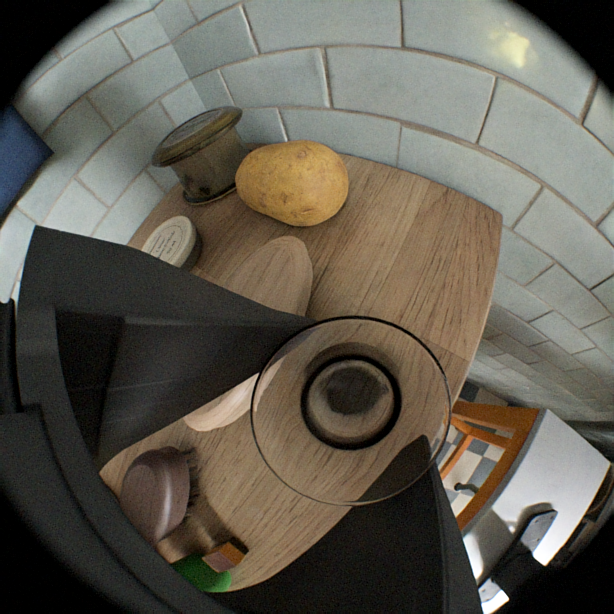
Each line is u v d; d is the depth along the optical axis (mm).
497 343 392
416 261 161
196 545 100
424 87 108
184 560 76
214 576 70
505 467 150
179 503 95
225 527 109
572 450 104
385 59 99
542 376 353
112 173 179
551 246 146
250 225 202
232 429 140
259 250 130
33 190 86
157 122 189
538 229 147
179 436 143
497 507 116
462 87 88
